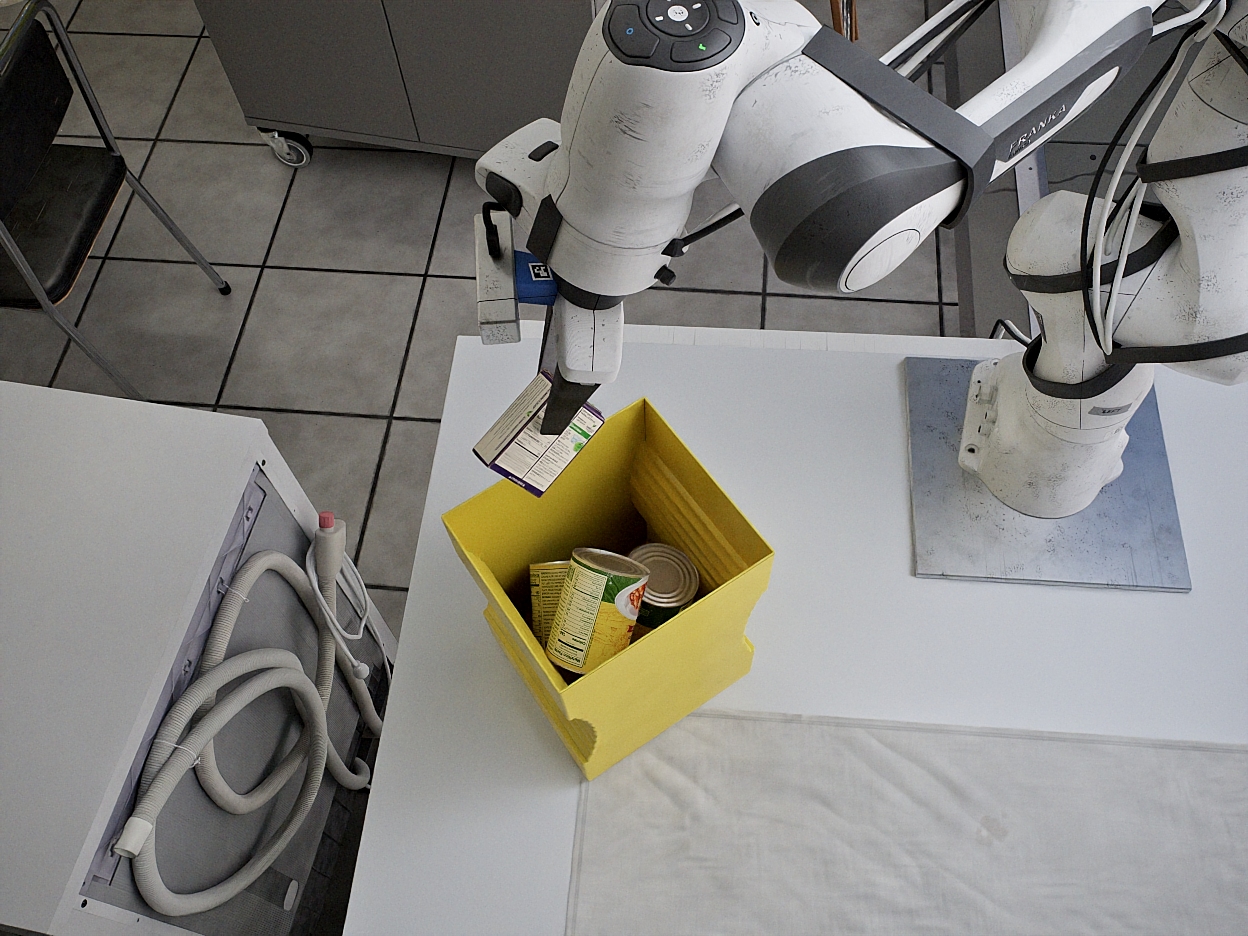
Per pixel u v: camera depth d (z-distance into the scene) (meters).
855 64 0.595
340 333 2.523
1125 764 1.133
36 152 1.938
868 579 1.249
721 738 1.165
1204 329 0.944
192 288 2.608
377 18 2.273
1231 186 0.866
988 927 1.063
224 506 1.304
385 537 2.257
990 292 2.500
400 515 2.281
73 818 1.129
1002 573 1.233
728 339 1.427
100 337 2.547
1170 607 1.217
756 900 1.084
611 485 1.121
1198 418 1.334
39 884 1.098
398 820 1.138
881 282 2.528
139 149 2.848
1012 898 1.075
